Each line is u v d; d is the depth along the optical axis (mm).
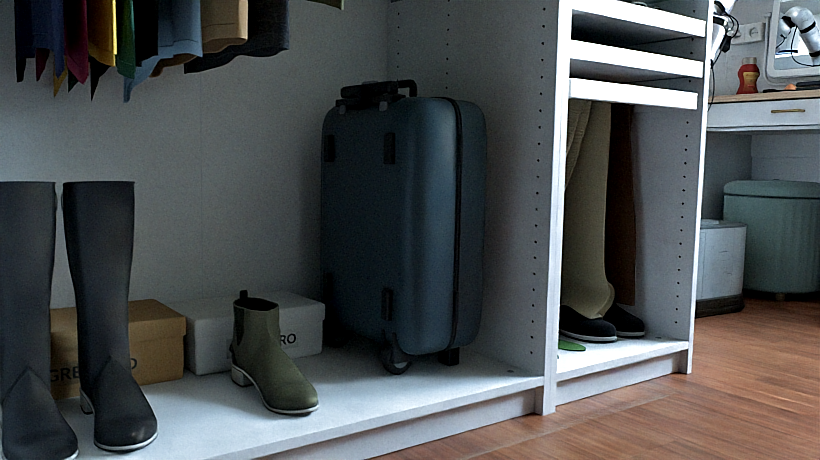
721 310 2332
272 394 1166
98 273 1095
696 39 1622
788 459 1201
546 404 1388
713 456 1208
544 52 1341
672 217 1692
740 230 2361
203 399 1211
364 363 1441
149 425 1020
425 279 1304
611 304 1702
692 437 1290
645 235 1755
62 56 888
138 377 1269
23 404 999
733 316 2323
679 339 1686
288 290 1660
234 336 1295
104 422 1018
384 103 1340
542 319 1375
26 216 1026
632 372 1585
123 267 1118
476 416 1308
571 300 1715
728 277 2351
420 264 1299
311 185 1671
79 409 1153
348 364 1432
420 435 1232
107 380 1080
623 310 1758
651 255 1743
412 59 1680
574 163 1638
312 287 1698
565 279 1787
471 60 1510
